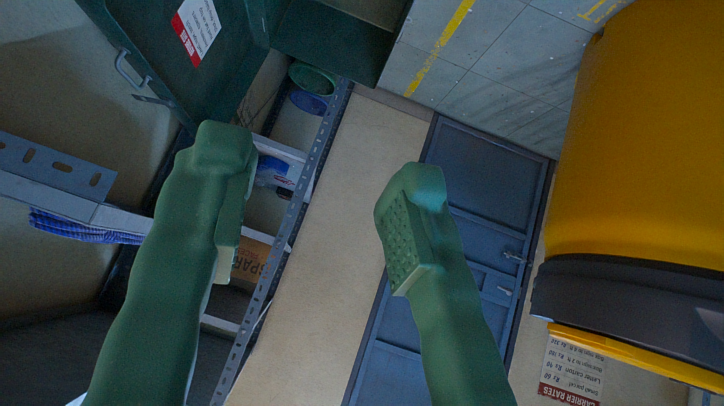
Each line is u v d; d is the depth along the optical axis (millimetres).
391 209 133
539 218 2642
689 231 979
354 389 2222
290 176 1746
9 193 412
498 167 2698
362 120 2551
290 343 2208
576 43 1663
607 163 1215
